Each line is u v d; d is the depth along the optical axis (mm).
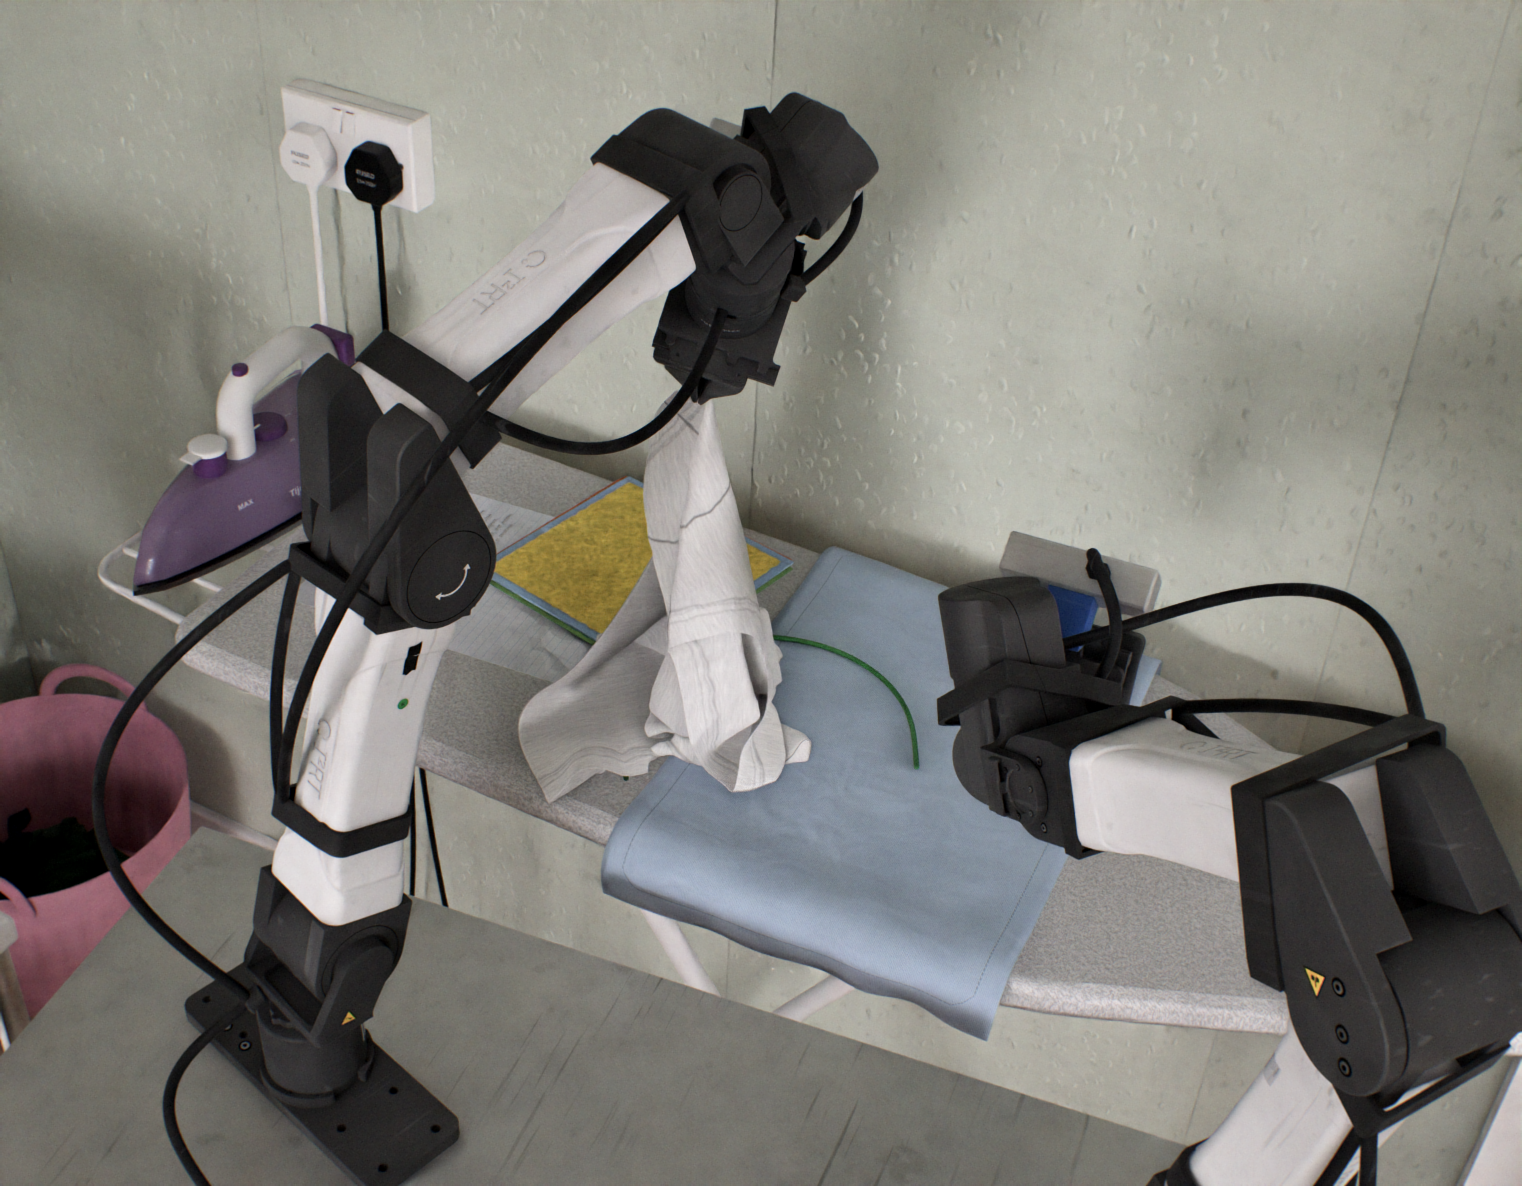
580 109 1621
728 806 1391
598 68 1590
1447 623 1483
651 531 1340
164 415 2112
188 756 2461
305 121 1735
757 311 1126
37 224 2045
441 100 1688
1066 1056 1958
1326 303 1392
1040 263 1488
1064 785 963
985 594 1048
